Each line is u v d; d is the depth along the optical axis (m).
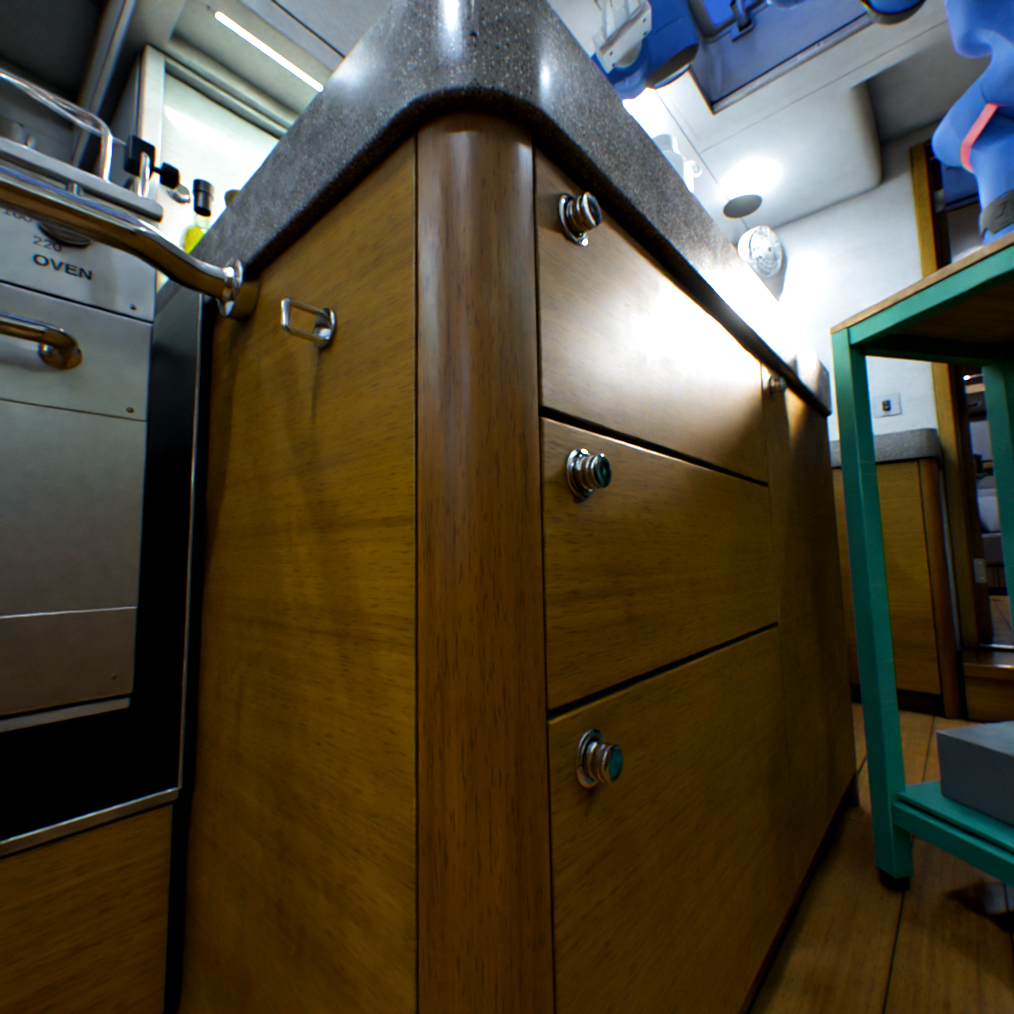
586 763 0.332
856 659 1.718
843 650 1.046
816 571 0.915
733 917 0.506
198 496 0.596
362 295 0.379
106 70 0.952
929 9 1.360
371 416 0.361
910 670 1.623
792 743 0.712
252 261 0.497
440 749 0.297
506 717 0.297
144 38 0.873
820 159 1.883
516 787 0.295
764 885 0.580
